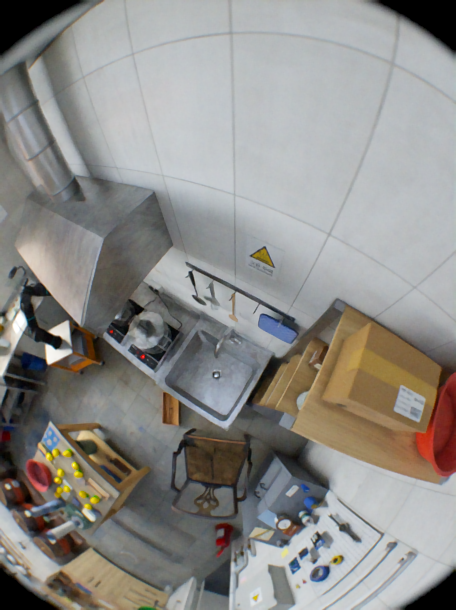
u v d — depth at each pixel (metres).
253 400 2.033
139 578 1.027
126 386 2.221
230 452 1.585
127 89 0.286
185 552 1.369
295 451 1.912
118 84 0.271
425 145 0.153
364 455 0.423
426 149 0.157
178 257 1.000
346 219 0.378
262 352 1.501
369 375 0.372
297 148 0.305
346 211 0.362
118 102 0.330
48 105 0.342
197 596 0.774
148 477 1.807
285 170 0.362
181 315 1.765
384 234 0.344
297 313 0.830
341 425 0.465
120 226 0.592
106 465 1.643
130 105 0.335
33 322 1.323
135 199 0.622
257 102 0.253
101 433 1.988
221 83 0.237
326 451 1.467
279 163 0.355
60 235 0.640
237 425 2.053
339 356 0.523
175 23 0.105
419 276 0.353
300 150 0.306
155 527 1.523
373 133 0.200
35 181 1.170
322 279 0.582
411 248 0.321
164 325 1.451
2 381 1.470
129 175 0.616
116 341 1.621
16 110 0.201
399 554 0.204
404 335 0.532
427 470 0.357
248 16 0.082
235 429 2.037
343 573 0.309
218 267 0.872
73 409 2.082
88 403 2.125
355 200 0.329
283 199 0.430
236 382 1.675
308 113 0.232
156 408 2.129
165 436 2.009
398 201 0.269
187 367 1.730
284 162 0.347
